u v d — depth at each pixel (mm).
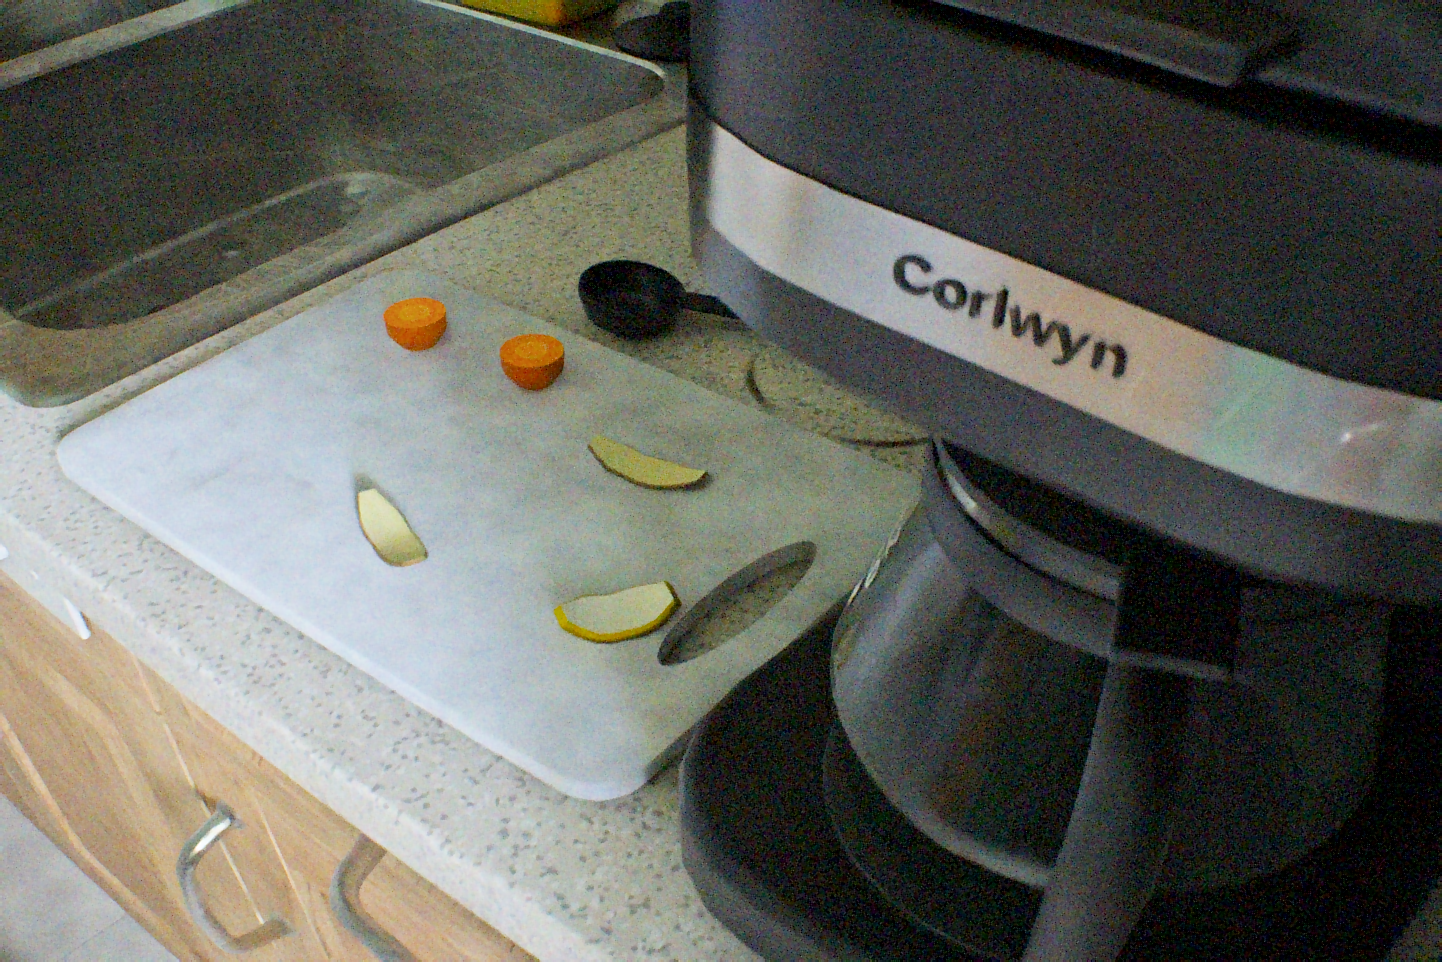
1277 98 168
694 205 259
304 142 1114
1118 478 210
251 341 630
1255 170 168
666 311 642
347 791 456
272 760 492
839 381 242
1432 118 153
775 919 371
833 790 398
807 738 418
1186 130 171
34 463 573
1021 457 221
